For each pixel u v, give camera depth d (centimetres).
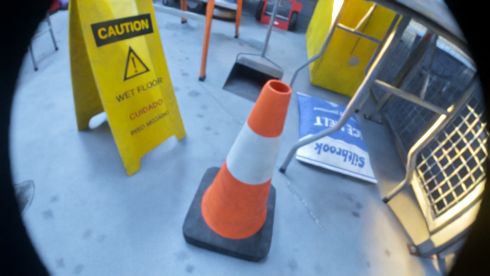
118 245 55.8
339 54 138.2
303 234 71.9
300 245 68.8
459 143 159.2
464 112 233.1
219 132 98.9
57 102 88.0
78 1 41.5
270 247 66.2
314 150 95.9
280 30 251.8
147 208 65.9
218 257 60.6
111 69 55.0
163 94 74.3
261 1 244.8
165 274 53.9
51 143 72.6
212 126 100.7
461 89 336.8
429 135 64.2
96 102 77.7
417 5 33.5
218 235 58.7
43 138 73.0
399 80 120.5
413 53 113.4
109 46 52.3
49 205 57.2
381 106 133.7
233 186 49.2
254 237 60.6
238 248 57.5
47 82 95.8
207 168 82.6
